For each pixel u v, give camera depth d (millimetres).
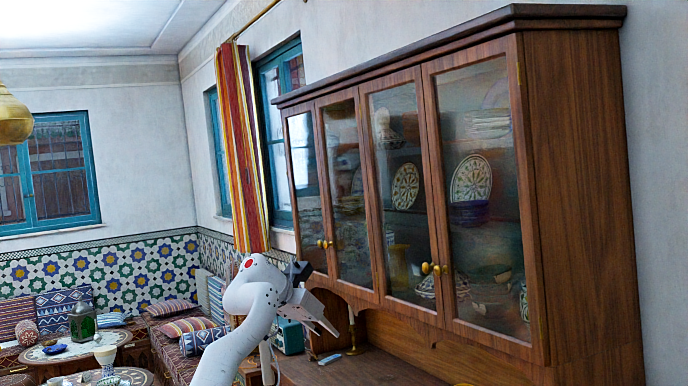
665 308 1422
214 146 5422
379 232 2006
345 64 2777
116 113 5927
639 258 1471
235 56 3797
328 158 2342
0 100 3878
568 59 1380
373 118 2027
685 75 1311
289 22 3334
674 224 1376
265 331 1367
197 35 5301
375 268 2054
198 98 5550
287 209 4242
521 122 1336
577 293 1396
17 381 4640
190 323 4903
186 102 6049
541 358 1366
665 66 1351
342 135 2185
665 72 1353
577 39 1391
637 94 1423
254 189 3863
